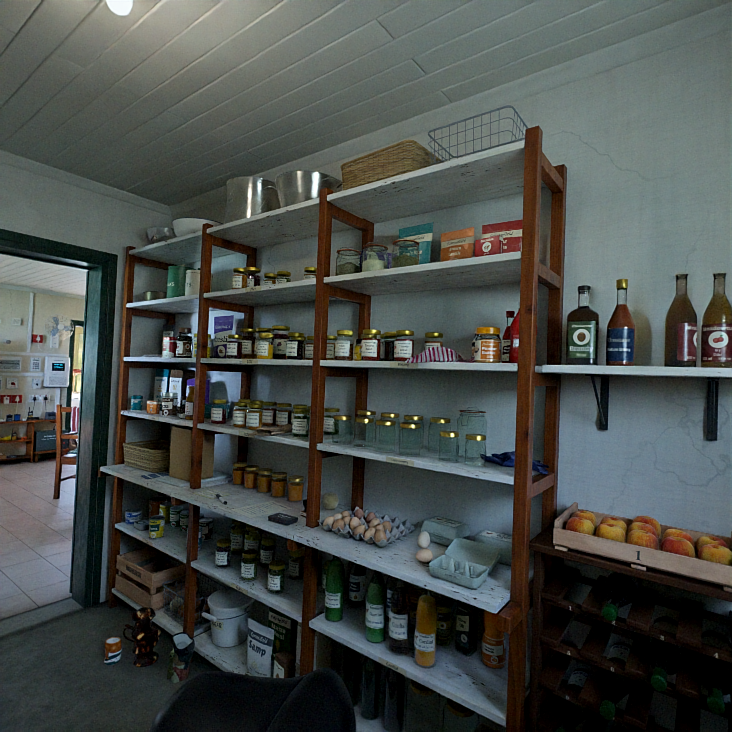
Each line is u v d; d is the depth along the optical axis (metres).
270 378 2.401
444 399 1.779
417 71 1.583
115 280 2.779
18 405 6.545
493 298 1.675
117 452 2.718
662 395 1.346
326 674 1.182
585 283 1.487
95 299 2.760
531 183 1.283
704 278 1.297
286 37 1.450
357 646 1.584
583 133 1.509
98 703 1.937
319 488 1.761
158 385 2.816
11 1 1.346
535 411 1.567
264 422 2.220
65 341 7.004
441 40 1.433
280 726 0.979
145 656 2.206
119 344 2.821
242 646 2.177
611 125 1.459
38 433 6.560
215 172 2.461
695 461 1.292
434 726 1.726
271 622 2.094
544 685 1.265
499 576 1.372
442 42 1.441
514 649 1.258
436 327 1.813
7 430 6.449
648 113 1.398
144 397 2.950
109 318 2.756
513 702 1.253
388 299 1.961
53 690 2.003
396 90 1.693
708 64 1.311
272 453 2.368
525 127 1.629
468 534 1.620
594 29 1.364
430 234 1.728
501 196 1.655
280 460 2.329
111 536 2.720
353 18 1.358
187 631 2.207
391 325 1.945
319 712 1.026
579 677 1.369
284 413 2.160
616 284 1.320
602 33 1.378
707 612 1.235
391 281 1.678
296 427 1.872
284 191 1.952
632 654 1.204
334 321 2.144
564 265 1.529
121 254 2.820
